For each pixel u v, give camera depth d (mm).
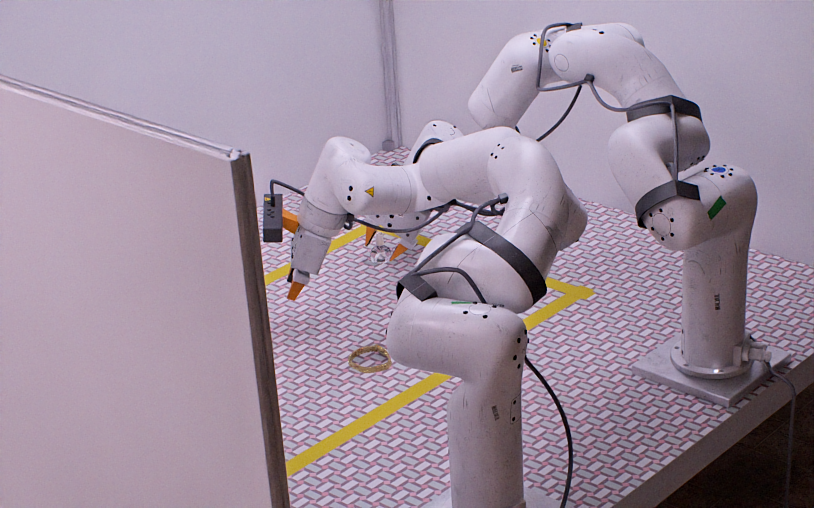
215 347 1660
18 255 1842
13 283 1874
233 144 3059
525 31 3050
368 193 2489
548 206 2155
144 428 1815
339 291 2838
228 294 1609
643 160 2342
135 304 1725
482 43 3132
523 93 2567
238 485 1737
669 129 2370
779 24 2690
